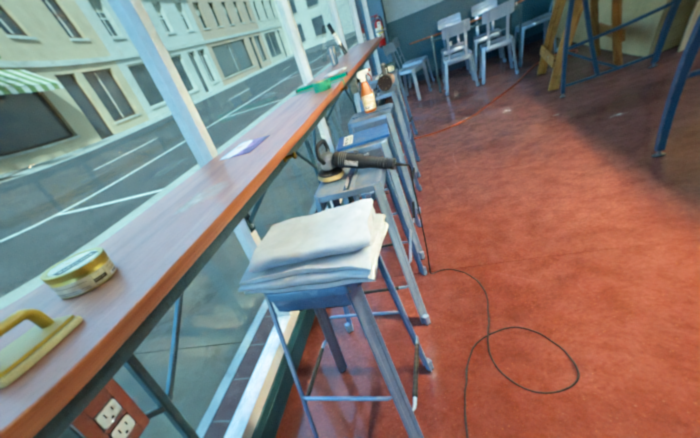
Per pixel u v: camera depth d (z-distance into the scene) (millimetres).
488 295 1884
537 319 1675
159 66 1361
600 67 4254
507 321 1714
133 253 823
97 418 590
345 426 1524
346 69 2657
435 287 2055
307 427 1576
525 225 2280
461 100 5068
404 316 1452
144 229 948
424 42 6804
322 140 1719
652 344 1464
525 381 1454
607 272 1790
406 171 2698
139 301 623
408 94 6340
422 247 2421
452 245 2337
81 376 525
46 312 696
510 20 5761
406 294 2080
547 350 1536
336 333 1992
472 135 3840
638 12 4131
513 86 4811
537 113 3766
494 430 1340
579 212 2228
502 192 2693
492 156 3260
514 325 1684
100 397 598
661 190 2190
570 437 1269
